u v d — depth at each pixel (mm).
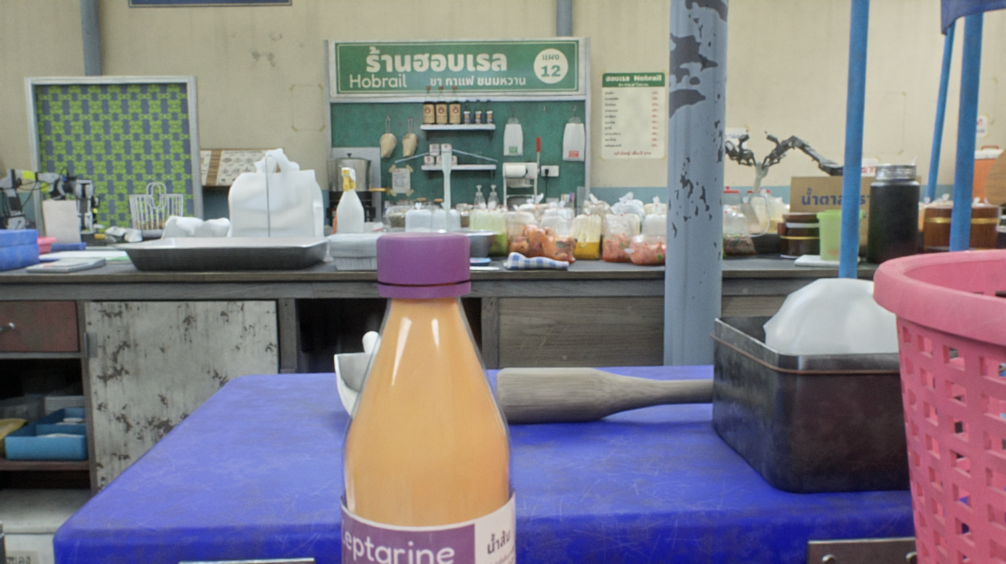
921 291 288
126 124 5029
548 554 548
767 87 5847
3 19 5860
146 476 636
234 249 1882
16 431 1990
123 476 636
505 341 1882
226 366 1879
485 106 5757
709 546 554
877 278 337
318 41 5849
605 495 589
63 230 2548
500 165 5808
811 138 5888
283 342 1884
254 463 663
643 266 1915
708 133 1656
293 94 5899
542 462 660
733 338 675
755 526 554
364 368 861
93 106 5020
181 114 5012
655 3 5784
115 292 1875
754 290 1854
